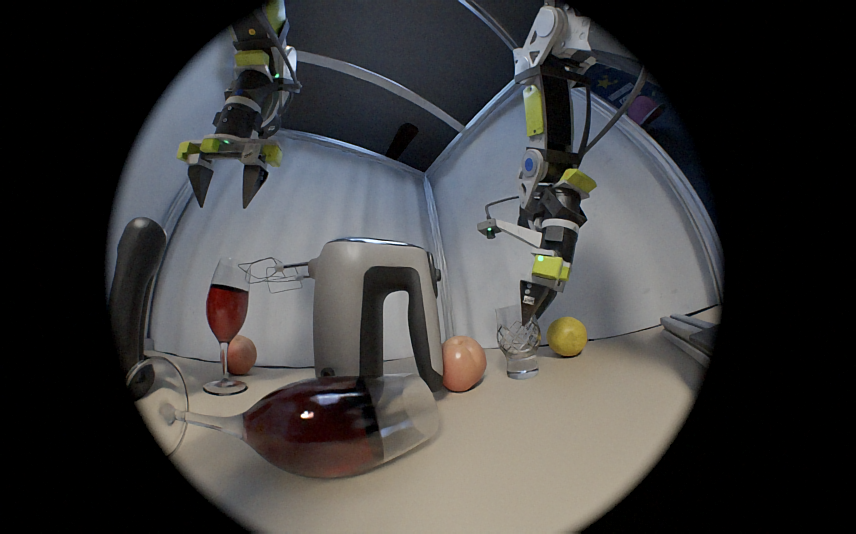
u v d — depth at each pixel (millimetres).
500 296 456
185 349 149
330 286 155
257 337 283
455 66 584
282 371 261
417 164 1429
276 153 143
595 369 117
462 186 636
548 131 134
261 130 154
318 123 874
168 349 117
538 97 111
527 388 147
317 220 469
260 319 302
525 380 170
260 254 338
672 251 90
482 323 484
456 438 92
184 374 88
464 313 572
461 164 636
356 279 161
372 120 955
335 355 135
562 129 128
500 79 625
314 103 715
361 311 156
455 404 152
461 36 381
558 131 131
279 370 264
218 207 278
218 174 283
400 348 470
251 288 302
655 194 107
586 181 132
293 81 122
